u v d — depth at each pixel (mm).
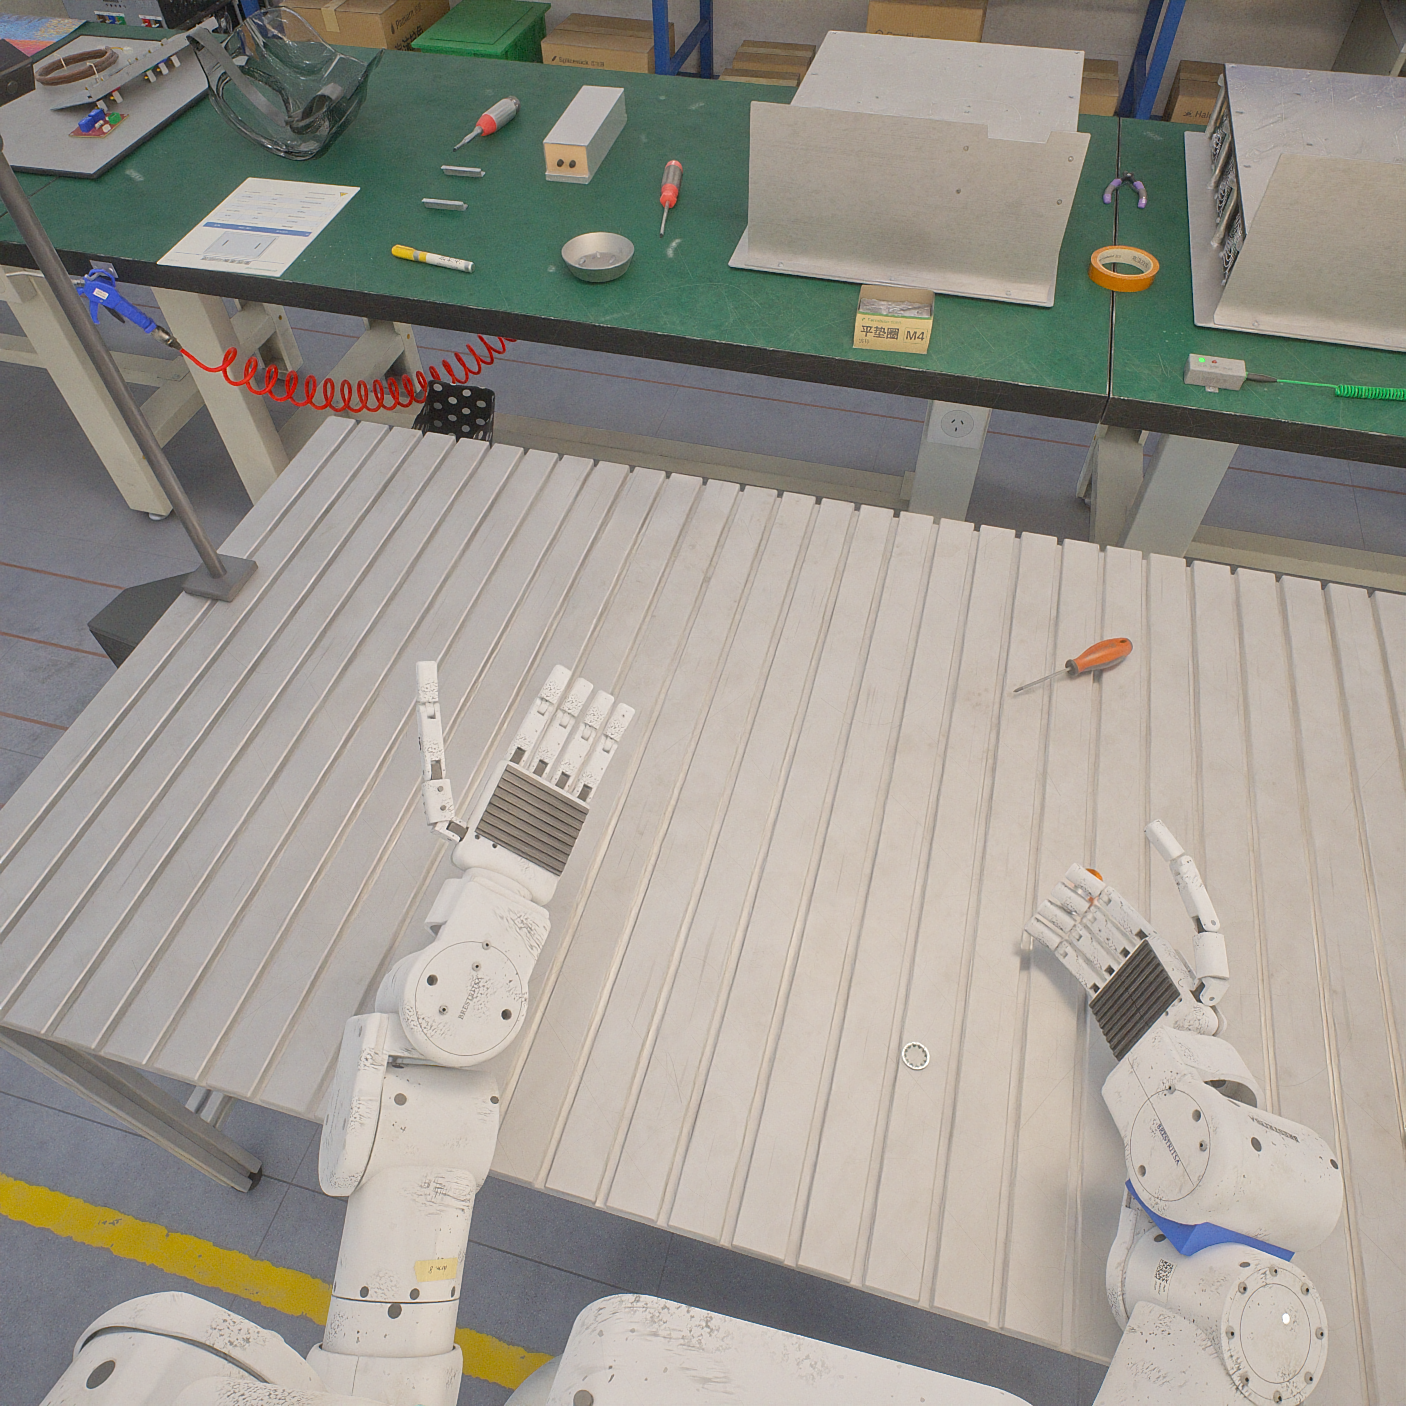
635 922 881
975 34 3003
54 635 2174
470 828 724
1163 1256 610
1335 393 1318
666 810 960
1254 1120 604
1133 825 934
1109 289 1490
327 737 1011
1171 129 1827
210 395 2023
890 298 1415
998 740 998
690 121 1878
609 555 1170
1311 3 3162
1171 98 3174
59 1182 1486
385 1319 577
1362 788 955
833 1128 770
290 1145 1513
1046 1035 813
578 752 781
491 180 1739
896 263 1485
